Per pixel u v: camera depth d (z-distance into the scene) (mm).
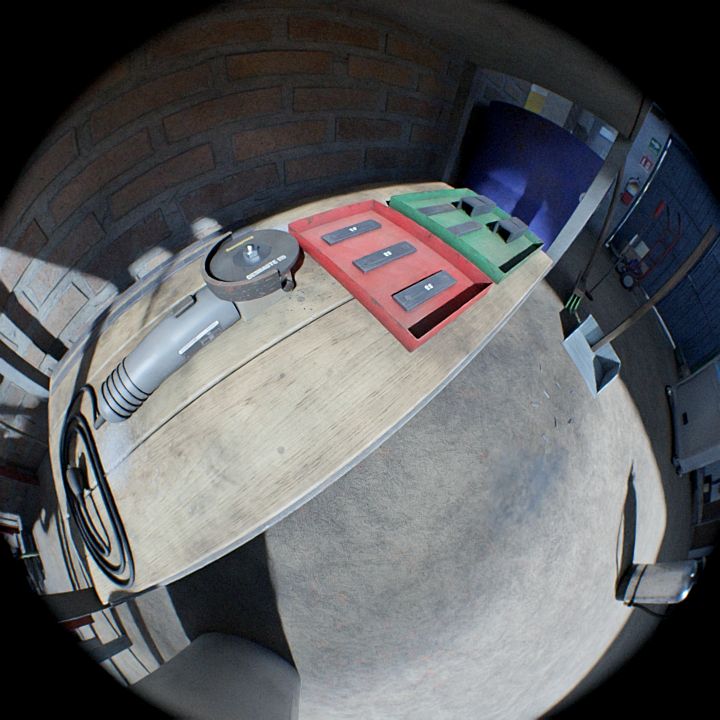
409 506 373
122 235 235
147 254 318
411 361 271
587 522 342
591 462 424
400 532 350
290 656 190
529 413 475
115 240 228
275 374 247
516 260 415
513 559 319
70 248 136
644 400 569
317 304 294
